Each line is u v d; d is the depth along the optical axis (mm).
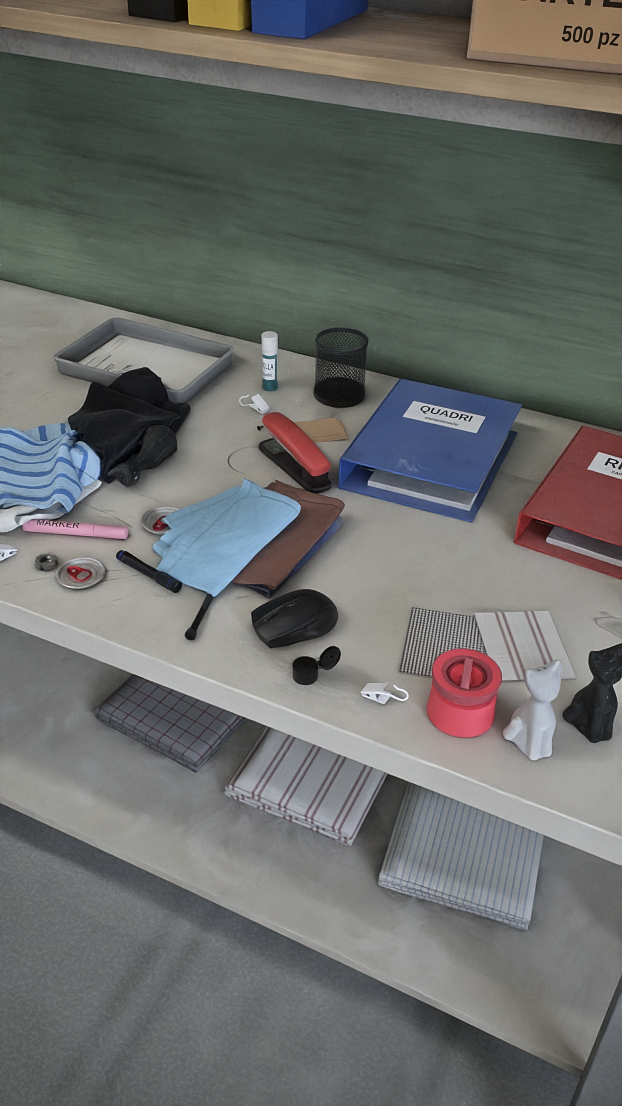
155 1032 1673
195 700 1873
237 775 1735
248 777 1731
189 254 1675
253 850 1662
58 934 1808
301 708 1042
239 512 1261
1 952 1780
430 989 1480
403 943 1536
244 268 1641
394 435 1381
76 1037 1665
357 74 1116
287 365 1646
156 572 1192
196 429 1480
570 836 953
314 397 1563
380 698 1050
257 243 1604
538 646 1119
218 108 1503
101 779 1773
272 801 1695
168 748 1789
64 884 1888
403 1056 1649
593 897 1606
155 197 1642
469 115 1345
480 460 1334
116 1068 1627
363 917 1569
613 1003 1183
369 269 1540
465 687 987
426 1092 1606
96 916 1837
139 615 1152
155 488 1357
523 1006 1463
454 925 1561
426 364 1589
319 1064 1637
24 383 1580
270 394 1568
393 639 1127
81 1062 1634
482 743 1009
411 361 1598
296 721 1044
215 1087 1606
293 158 1493
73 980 1741
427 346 1570
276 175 1521
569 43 1049
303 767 1752
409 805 1691
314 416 1517
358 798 1701
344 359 1573
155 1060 1638
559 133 1307
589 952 1532
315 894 1599
